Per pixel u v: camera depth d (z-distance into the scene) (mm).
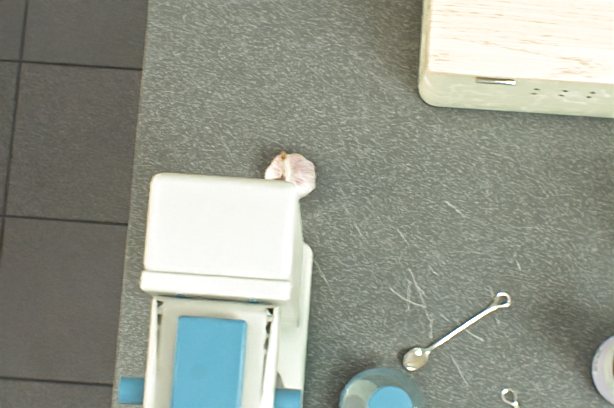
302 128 1503
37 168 2427
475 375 1455
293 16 1524
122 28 2468
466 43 1338
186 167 1497
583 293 1467
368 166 1494
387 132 1500
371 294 1471
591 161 1492
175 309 1038
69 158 2429
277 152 1499
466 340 1461
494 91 1406
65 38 2467
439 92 1430
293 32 1521
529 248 1477
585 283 1469
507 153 1494
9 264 2399
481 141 1497
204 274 1030
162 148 1501
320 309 1469
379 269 1475
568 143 1495
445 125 1501
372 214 1485
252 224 1033
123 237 2404
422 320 1465
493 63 1334
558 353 1457
